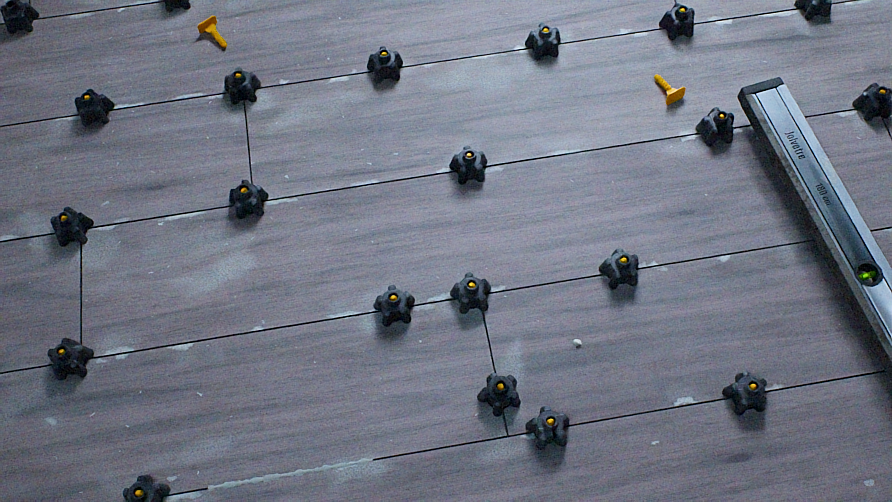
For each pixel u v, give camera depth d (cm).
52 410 123.0
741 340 126.0
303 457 119.8
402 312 125.3
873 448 119.3
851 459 118.7
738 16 150.2
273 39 149.5
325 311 128.7
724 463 118.7
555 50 145.8
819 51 146.9
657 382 123.6
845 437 120.0
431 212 135.3
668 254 131.8
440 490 117.7
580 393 123.0
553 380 123.9
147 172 138.9
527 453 119.6
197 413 122.6
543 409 119.2
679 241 132.6
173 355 126.2
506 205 135.6
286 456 119.9
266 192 136.0
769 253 131.6
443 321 127.8
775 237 132.7
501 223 134.3
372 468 119.1
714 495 117.0
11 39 150.2
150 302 129.6
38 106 144.4
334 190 137.5
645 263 131.2
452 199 136.2
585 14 150.8
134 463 119.8
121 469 119.5
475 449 120.0
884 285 123.7
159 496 116.7
